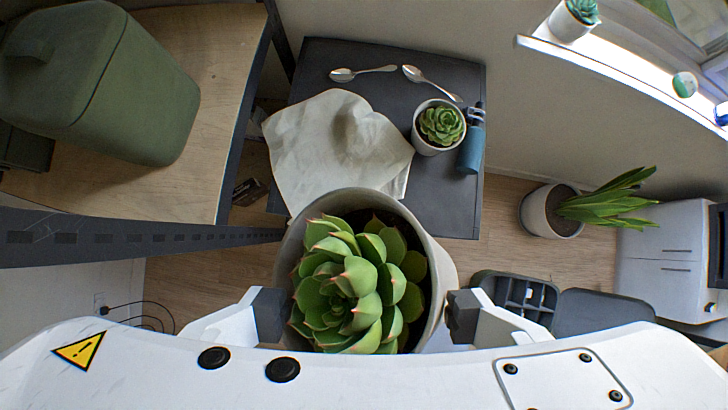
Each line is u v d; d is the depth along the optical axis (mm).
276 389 50
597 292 1050
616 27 449
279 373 54
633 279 1182
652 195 1282
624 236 1303
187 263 1262
